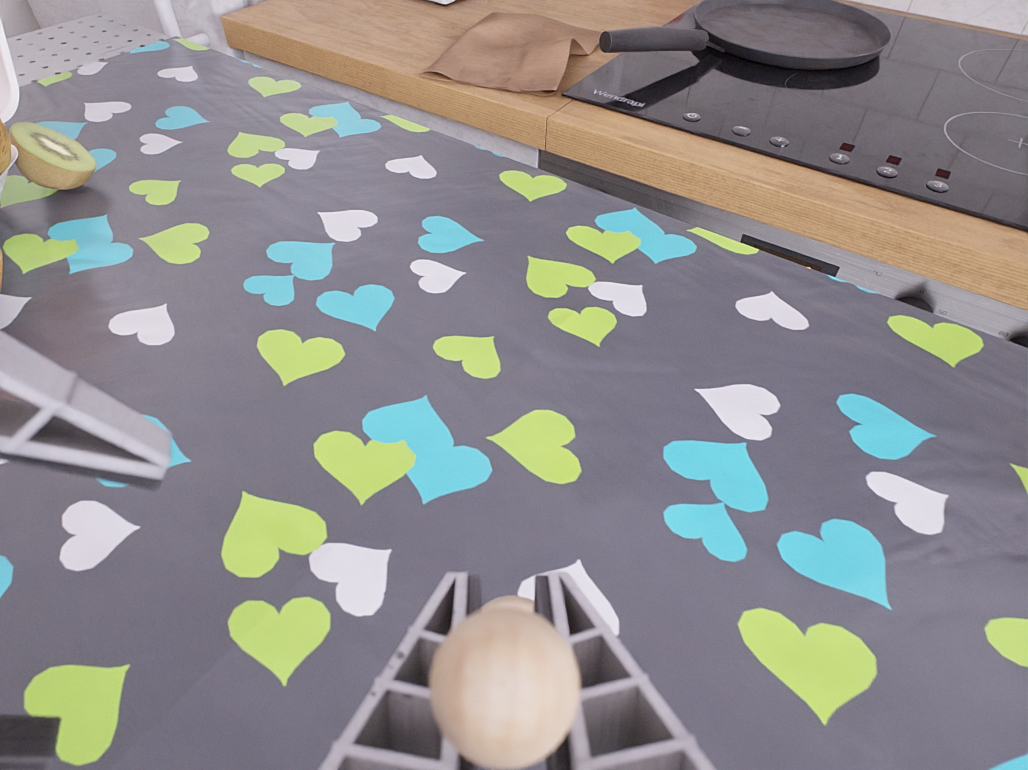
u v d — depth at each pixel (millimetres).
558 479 361
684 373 419
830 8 930
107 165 580
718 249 513
